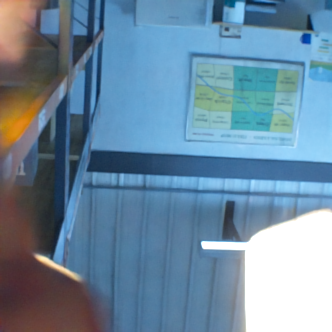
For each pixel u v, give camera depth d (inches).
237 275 213.35
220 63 191.16
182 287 213.33
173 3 161.47
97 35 134.28
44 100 49.62
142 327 217.35
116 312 214.18
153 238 207.35
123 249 208.00
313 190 205.77
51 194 97.95
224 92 193.91
